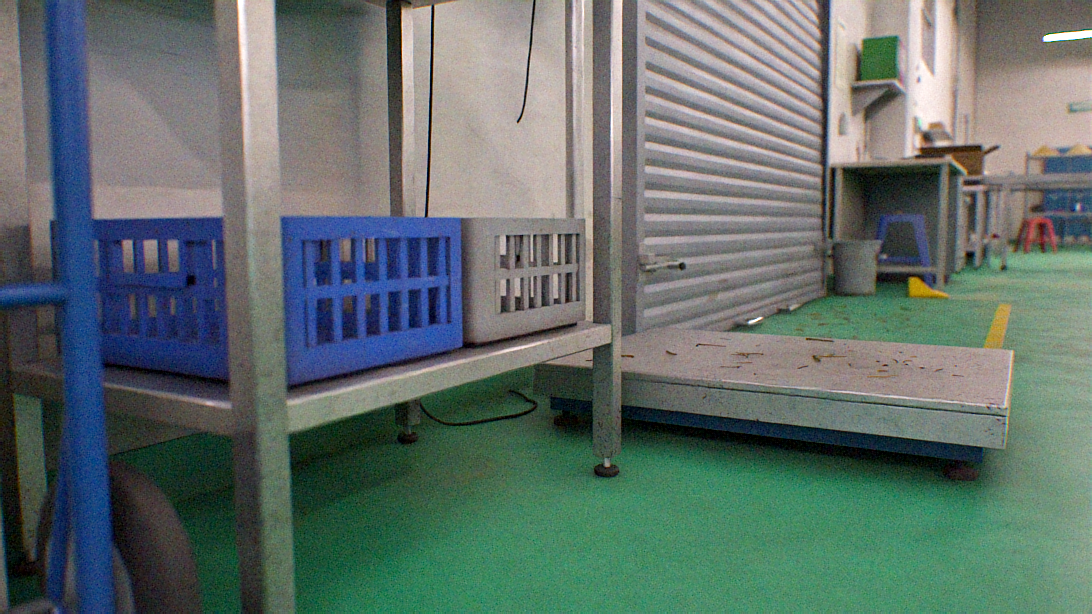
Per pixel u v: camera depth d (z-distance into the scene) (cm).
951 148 694.8
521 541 100.8
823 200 438.3
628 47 224.3
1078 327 303.0
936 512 109.5
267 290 67.4
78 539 57.5
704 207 279.5
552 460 135.7
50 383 83.9
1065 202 1488.6
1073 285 509.3
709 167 282.2
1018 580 88.2
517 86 188.4
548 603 84.1
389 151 143.4
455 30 167.6
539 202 199.0
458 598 85.3
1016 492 117.2
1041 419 160.9
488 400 182.7
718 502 114.5
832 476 125.8
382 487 122.1
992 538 100.2
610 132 121.0
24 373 86.5
